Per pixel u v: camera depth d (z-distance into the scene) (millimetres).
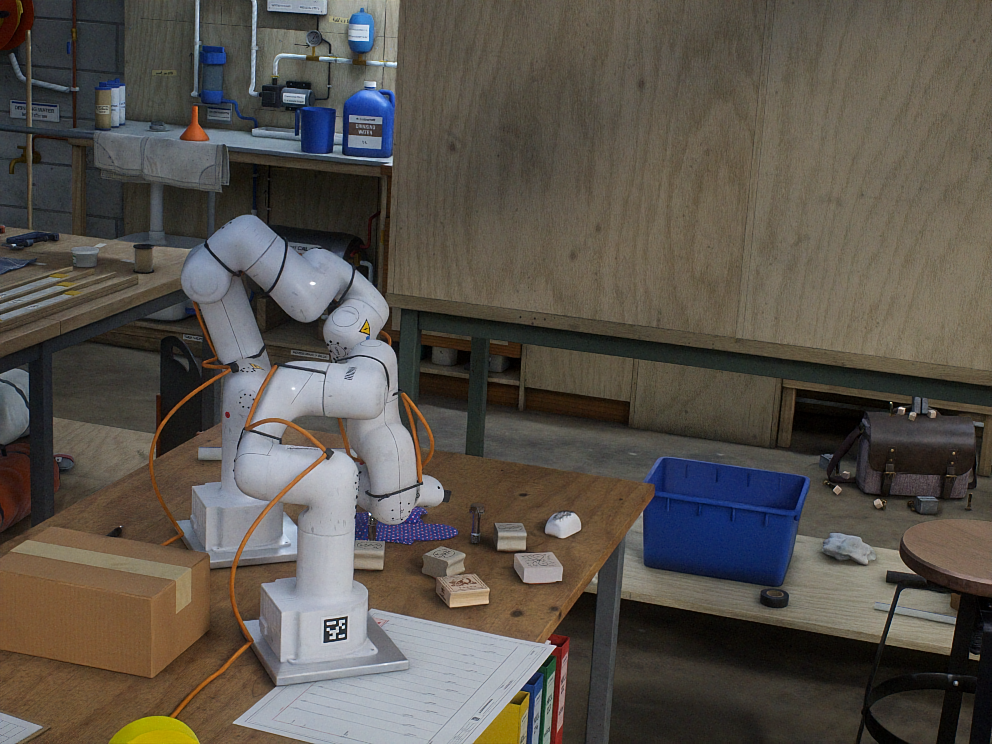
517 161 3974
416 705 2191
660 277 3929
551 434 6125
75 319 4166
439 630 2430
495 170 3996
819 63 3701
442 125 4012
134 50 7155
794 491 4473
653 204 3894
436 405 6405
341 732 2106
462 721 2154
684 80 3804
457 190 4038
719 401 6139
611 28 3829
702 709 4004
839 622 4063
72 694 2163
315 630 2258
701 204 3858
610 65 3850
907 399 5930
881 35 3645
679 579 4279
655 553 4325
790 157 3769
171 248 5048
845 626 4041
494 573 2660
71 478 4754
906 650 4409
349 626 2281
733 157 3809
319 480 2236
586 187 3935
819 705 4059
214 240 2557
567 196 3955
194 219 7251
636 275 3946
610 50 3842
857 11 3649
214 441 3236
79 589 2219
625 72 3843
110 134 5002
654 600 4164
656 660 4262
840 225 3768
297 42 6910
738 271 3867
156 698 2167
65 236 5137
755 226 3830
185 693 2187
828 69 3697
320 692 2211
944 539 3303
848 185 3742
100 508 2839
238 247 2549
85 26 7278
